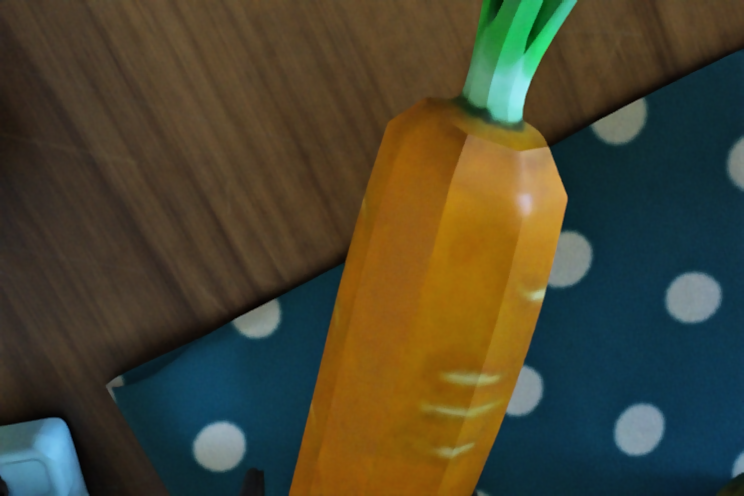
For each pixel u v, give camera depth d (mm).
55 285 316
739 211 303
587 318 315
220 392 322
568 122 297
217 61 293
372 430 191
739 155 297
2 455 318
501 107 182
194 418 321
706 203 303
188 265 313
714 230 306
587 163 299
